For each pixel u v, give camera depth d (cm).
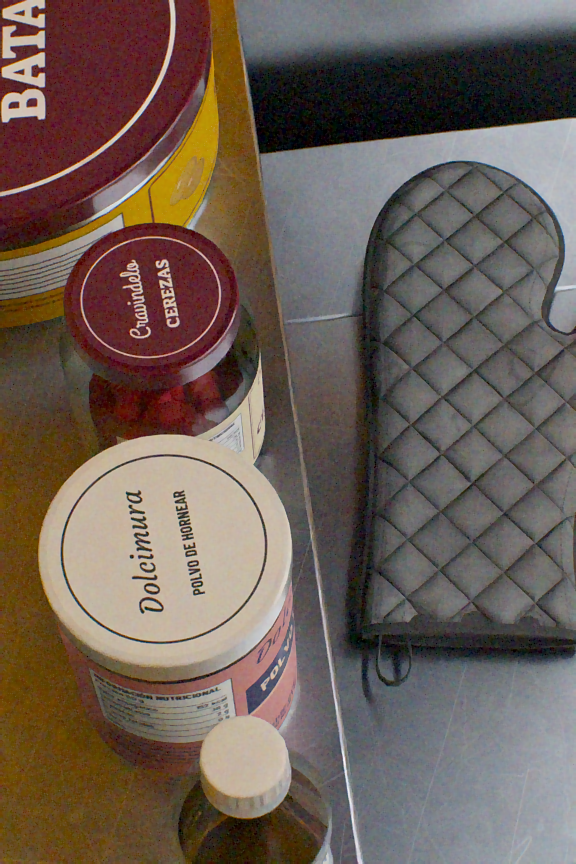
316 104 154.5
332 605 135.9
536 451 136.7
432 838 128.8
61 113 107.1
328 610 135.7
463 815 129.4
